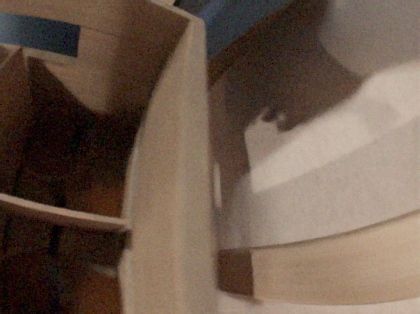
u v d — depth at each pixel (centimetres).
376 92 12.8
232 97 34.9
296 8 23.1
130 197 11.4
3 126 7.5
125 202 12.8
